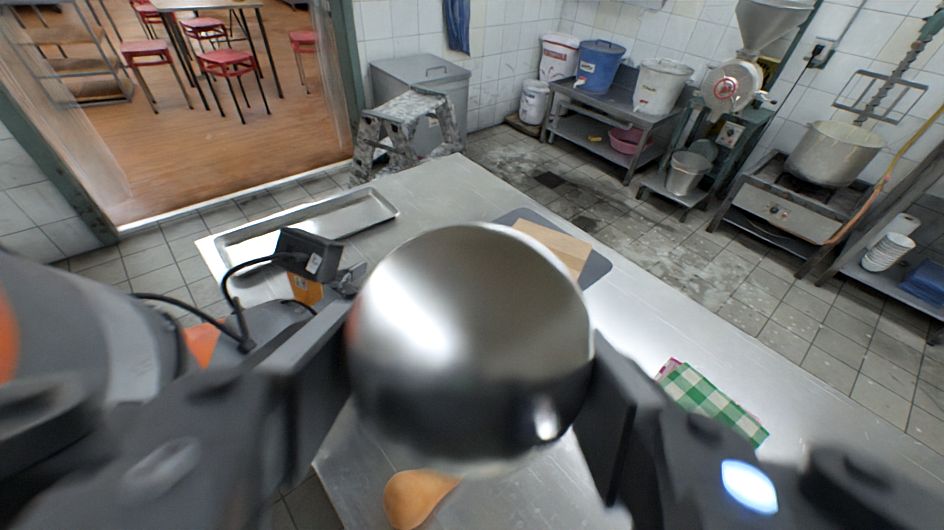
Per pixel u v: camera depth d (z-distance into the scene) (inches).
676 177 95.39
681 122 98.01
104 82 130.41
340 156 110.61
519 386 2.83
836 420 25.83
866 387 65.91
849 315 78.52
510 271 2.99
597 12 117.09
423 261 2.97
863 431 25.39
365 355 2.82
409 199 41.23
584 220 96.25
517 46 121.15
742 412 25.55
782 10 69.40
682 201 96.15
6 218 65.14
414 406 2.76
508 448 2.78
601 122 129.14
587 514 20.61
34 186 65.23
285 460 2.38
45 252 71.22
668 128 115.92
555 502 20.92
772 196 82.51
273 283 30.99
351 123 102.83
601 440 2.73
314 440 2.69
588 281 33.80
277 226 36.22
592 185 109.33
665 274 83.53
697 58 102.45
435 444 2.74
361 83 93.15
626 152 111.95
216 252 33.09
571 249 36.69
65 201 69.04
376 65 89.28
